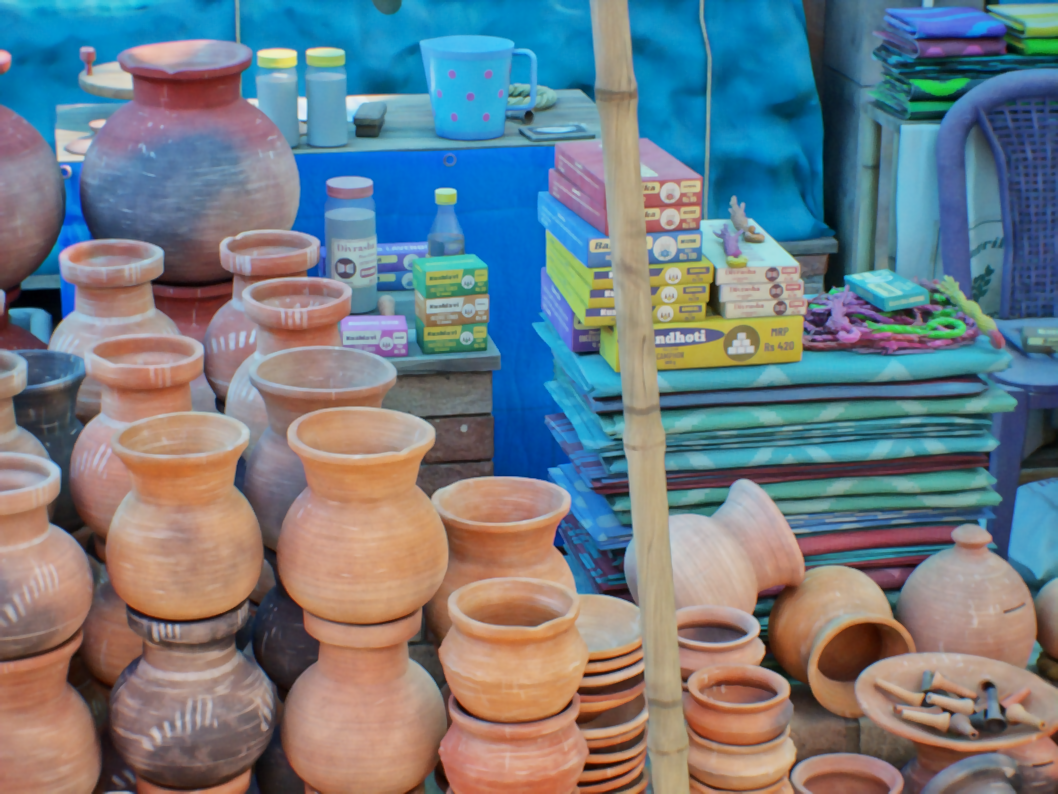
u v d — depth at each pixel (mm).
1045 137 4248
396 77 5460
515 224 3900
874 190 4465
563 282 3284
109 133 3471
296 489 2735
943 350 3283
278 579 2828
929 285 3453
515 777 2524
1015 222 4259
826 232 5811
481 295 3450
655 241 3150
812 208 5788
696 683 2777
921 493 3325
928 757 2962
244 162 3441
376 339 3431
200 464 2502
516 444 4019
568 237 3218
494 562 2860
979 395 3307
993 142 4227
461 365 3455
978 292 4342
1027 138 4244
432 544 2588
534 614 2615
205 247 3441
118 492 2701
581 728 2787
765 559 3108
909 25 4265
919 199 4276
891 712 2973
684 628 2973
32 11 5308
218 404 3192
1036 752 3085
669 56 5610
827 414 3250
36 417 2899
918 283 3487
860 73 5645
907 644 3108
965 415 3316
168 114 3447
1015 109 4234
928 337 3289
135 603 2557
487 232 3893
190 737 2578
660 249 3156
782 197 5748
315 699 2636
